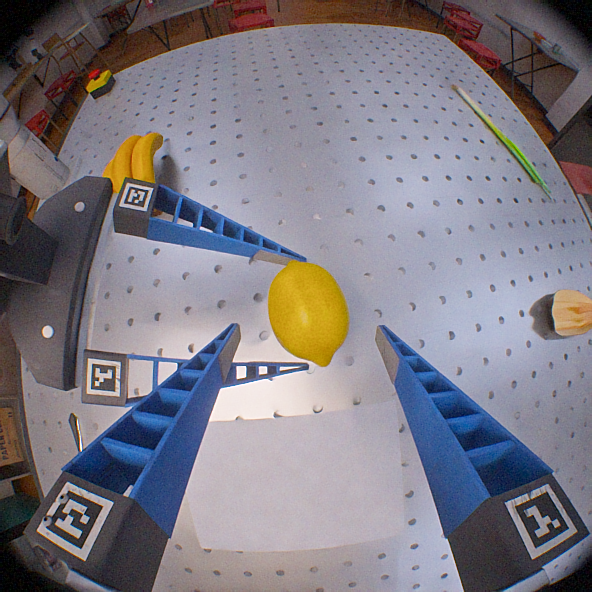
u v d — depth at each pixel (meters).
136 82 0.497
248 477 0.286
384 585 0.234
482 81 0.480
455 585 0.220
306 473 0.287
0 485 0.724
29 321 0.075
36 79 1.231
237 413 0.307
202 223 0.164
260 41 0.516
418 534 0.257
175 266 0.353
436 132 0.412
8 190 0.052
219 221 0.158
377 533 0.261
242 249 0.169
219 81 0.463
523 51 1.373
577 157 0.736
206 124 0.423
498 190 0.381
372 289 0.340
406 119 0.419
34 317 0.077
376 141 0.402
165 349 0.326
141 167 0.301
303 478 0.285
